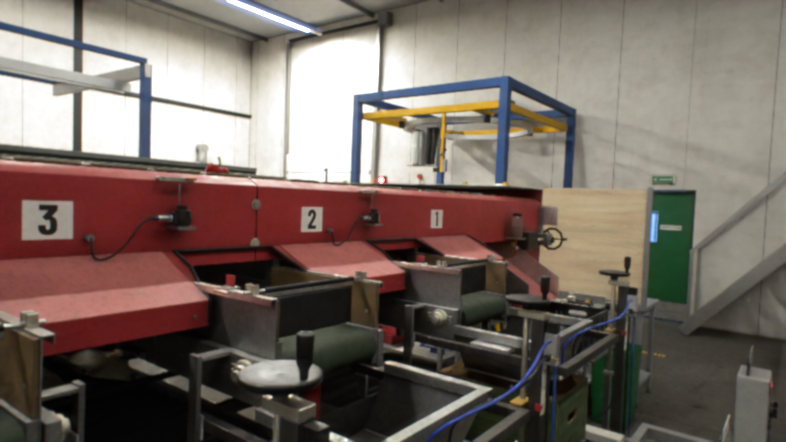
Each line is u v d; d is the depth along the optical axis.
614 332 1.821
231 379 1.120
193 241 1.371
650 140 8.565
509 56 10.024
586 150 9.174
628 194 4.682
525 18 9.828
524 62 9.845
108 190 1.196
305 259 1.577
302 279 1.496
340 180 12.572
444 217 2.352
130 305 1.056
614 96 8.892
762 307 7.702
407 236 2.133
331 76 12.827
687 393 5.132
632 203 4.663
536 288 2.796
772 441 4.139
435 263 2.114
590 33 9.122
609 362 1.846
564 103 9.399
